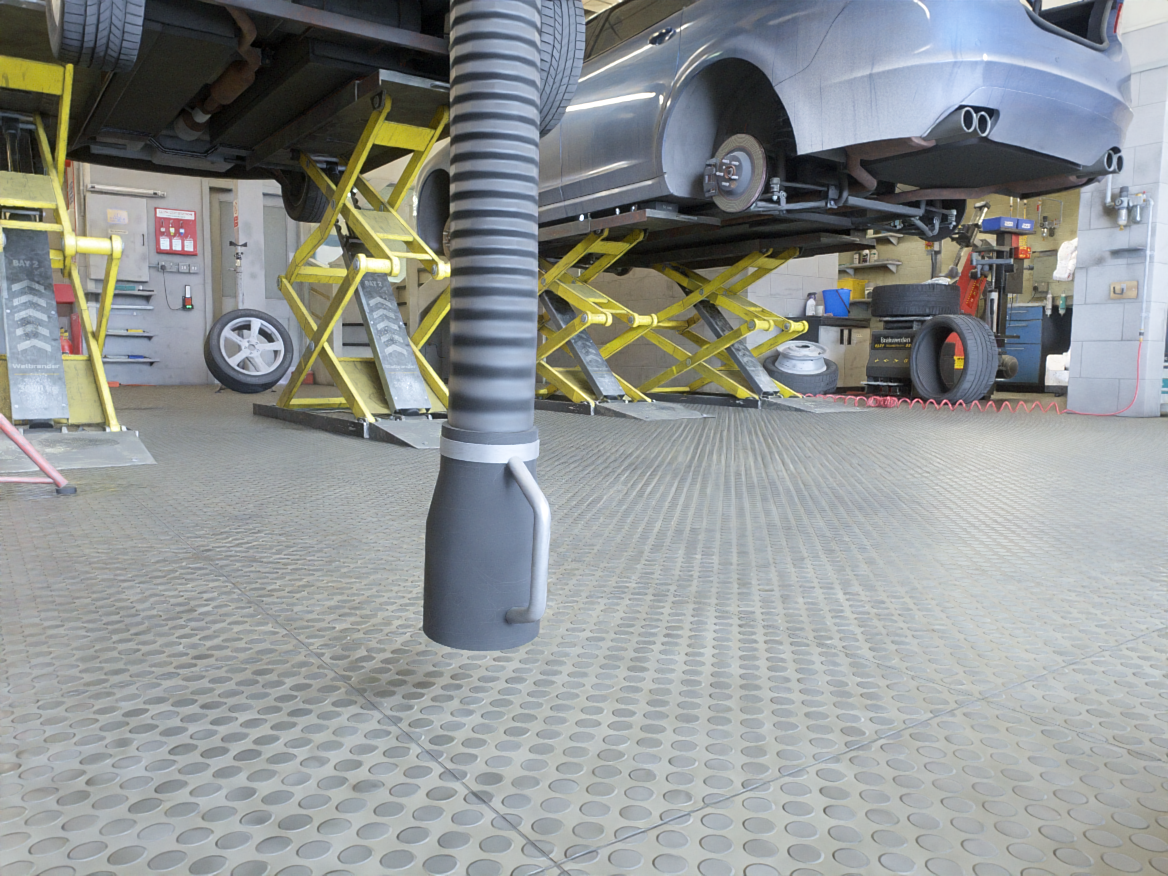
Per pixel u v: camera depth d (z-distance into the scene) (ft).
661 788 2.208
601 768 2.312
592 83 15.696
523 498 2.480
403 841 1.956
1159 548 5.099
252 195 26.291
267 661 3.088
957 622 3.626
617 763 2.341
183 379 28.966
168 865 1.856
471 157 2.348
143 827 2.003
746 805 2.128
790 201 14.970
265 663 3.068
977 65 10.740
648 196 14.621
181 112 15.280
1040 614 3.751
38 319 10.173
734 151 13.358
